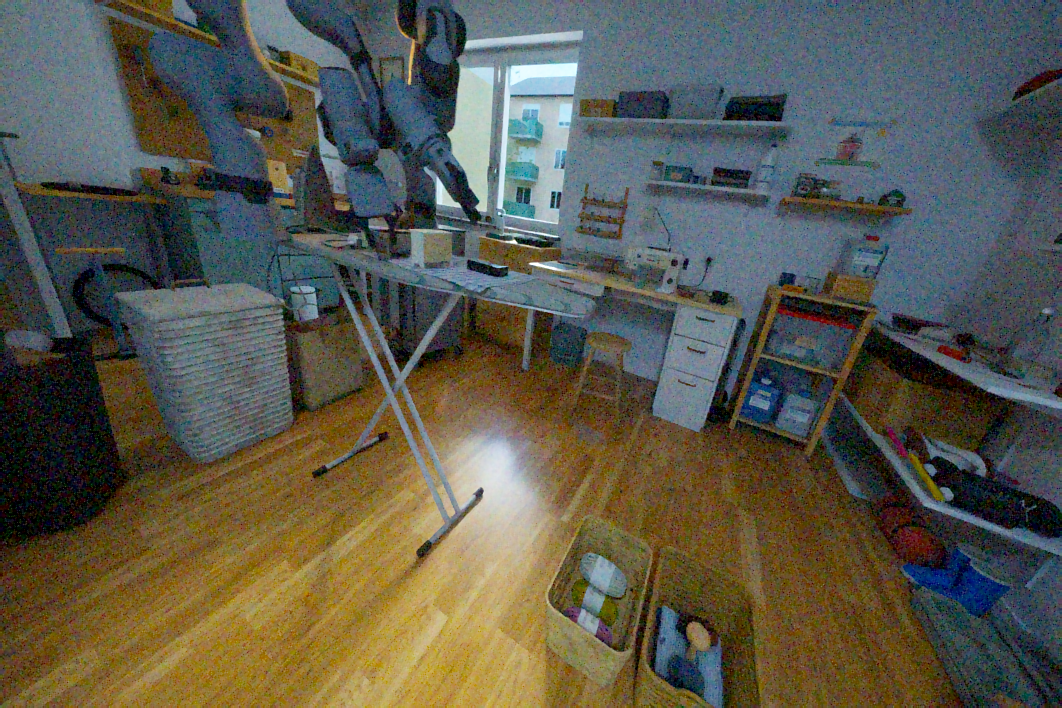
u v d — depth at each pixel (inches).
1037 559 46.01
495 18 105.48
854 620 45.62
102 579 37.30
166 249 95.85
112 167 83.97
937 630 43.53
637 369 111.57
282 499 49.77
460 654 35.83
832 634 43.47
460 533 48.93
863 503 68.47
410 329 91.05
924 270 74.76
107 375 70.62
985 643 41.36
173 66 27.87
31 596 35.01
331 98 29.89
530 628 39.04
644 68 90.15
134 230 89.48
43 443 37.53
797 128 78.82
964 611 44.95
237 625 35.31
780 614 44.88
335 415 69.54
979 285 69.74
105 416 44.65
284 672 32.51
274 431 61.43
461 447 66.16
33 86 72.28
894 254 76.38
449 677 33.97
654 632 40.40
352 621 37.12
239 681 31.49
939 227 72.10
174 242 91.90
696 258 95.56
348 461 58.50
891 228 75.58
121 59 81.96
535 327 110.52
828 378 87.95
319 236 44.45
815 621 44.71
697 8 81.95
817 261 83.11
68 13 73.73
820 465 78.84
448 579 42.74
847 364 73.78
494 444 68.48
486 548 47.38
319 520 47.56
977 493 45.33
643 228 100.25
